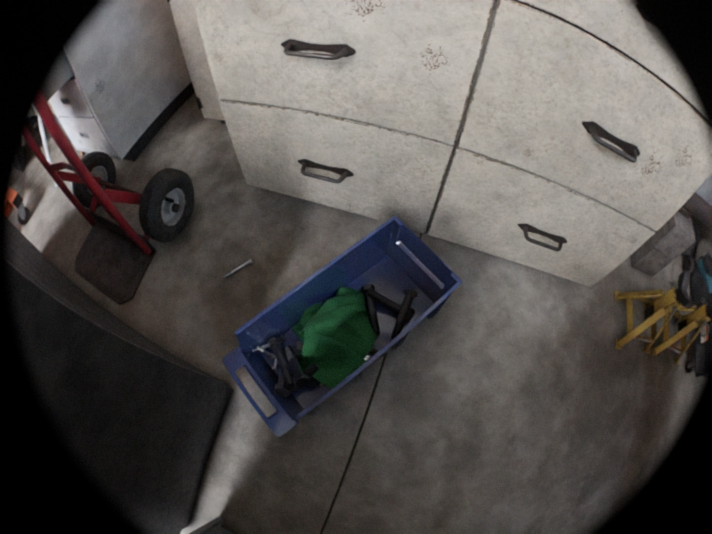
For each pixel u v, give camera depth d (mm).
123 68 779
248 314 803
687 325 643
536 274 886
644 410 662
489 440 669
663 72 252
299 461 638
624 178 447
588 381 730
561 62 341
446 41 388
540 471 616
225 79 555
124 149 961
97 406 253
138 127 993
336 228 931
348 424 689
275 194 980
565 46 317
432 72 442
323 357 725
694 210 641
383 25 394
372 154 638
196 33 693
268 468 622
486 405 713
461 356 774
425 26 377
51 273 390
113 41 664
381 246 820
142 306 788
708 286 738
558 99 394
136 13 687
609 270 669
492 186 603
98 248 860
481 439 672
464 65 412
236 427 665
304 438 667
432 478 626
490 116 473
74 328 220
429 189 673
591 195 516
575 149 454
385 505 591
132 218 926
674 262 930
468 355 775
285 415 616
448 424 692
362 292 829
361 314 807
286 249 894
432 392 731
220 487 580
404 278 866
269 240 905
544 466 622
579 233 613
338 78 502
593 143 426
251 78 542
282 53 479
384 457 653
